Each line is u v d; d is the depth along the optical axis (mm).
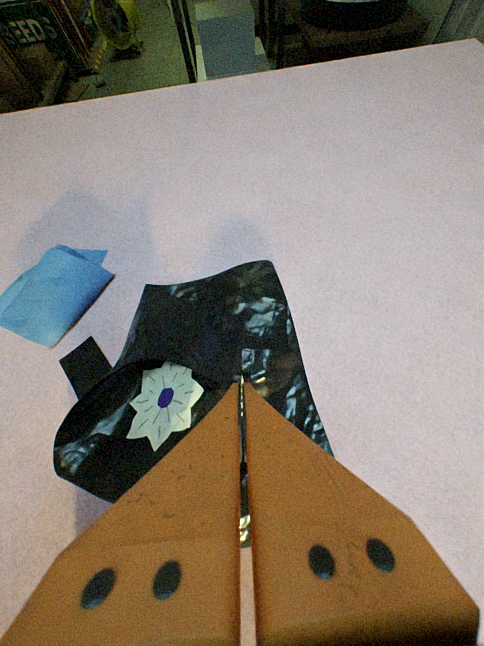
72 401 239
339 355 242
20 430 231
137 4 2946
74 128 453
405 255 288
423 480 195
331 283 278
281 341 228
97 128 448
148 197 359
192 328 187
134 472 184
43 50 1835
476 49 488
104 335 268
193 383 213
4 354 265
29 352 264
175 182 370
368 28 1125
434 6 1123
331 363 240
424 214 313
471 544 178
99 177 387
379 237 302
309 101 444
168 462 60
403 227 306
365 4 1054
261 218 328
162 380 236
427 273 276
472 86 432
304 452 62
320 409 222
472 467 197
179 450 65
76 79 2149
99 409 213
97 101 492
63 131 451
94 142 430
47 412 236
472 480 194
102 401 213
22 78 1593
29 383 250
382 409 219
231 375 128
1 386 250
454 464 199
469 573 171
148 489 51
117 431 212
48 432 228
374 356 240
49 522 199
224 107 453
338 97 444
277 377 220
